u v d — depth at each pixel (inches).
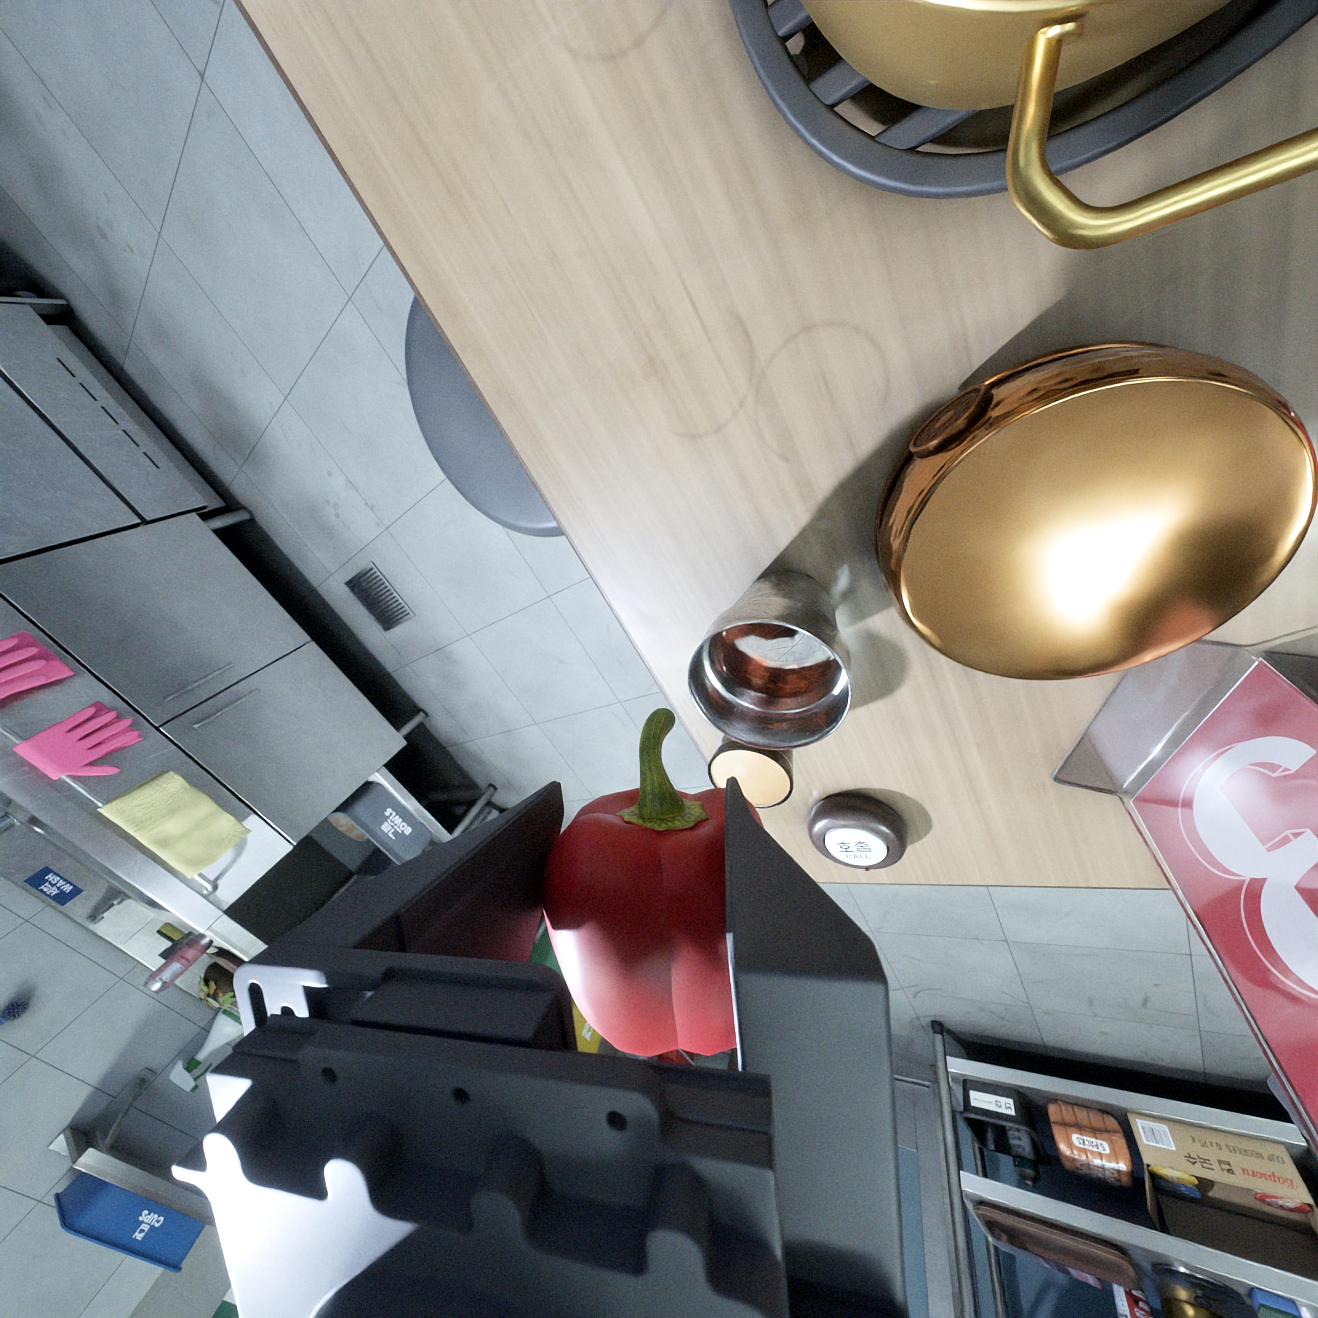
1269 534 5.70
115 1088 56.28
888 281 7.02
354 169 8.72
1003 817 11.70
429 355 21.95
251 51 33.25
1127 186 5.79
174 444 60.30
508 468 23.88
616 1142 2.05
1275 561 5.82
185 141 38.39
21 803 41.04
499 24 6.95
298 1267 2.33
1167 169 5.62
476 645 61.42
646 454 9.77
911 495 7.09
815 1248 2.70
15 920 53.63
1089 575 6.59
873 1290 2.65
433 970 2.84
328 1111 2.44
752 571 10.39
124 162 41.28
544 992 2.64
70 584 46.76
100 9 35.17
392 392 44.68
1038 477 6.18
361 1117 2.39
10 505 45.23
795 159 6.66
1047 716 9.87
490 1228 1.99
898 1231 2.57
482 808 83.70
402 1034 2.41
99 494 50.38
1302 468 5.30
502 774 77.86
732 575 10.62
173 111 37.41
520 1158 2.09
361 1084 2.36
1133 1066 62.03
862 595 9.82
